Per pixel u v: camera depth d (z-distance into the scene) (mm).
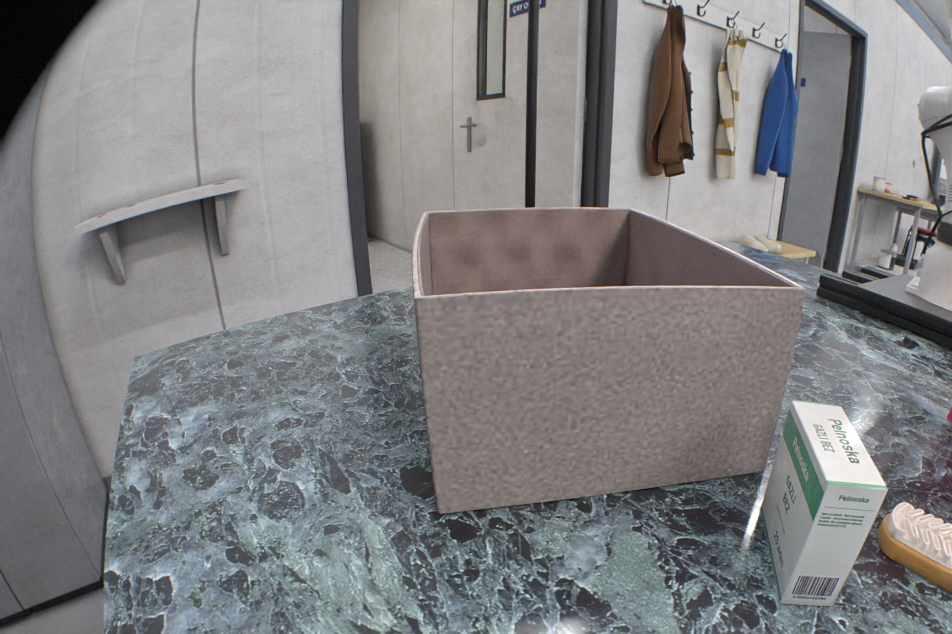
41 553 861
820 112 3369
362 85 4266
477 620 273
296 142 1329
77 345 1124
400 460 400
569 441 341
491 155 2572
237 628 251
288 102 1252
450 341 288
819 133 3452
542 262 619
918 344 692
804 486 272
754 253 1155
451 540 327
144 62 891
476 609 280
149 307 1249
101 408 1247
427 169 3645
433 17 2953
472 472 336
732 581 301
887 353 646
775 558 307
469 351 294
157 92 975
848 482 239
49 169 828
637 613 281
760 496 374
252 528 322
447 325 283
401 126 3807
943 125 614
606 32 1761
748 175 2682
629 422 345
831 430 282
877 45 2994
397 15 3345
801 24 2382
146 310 1246
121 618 238
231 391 494
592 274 642
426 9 2990
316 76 1262
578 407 330
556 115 2086
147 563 280
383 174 4375
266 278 1462
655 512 357
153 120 1012
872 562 311
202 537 309
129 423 431
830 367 589
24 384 789
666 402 344
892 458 420
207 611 257
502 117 2392
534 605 285
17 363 753
